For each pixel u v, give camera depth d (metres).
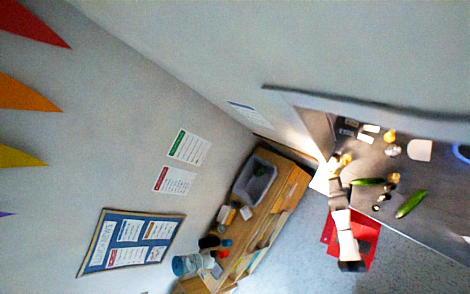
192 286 1.593
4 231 0.593
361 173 0.860
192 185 1.256
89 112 0.667
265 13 0.208
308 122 0.584
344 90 0.278
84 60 0.584
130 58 0.707
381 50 0.162
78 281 0.860
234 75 0.487
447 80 0.153
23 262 0.666
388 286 1.098
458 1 0.109
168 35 0.417
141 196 0.997
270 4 0.188
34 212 0.624
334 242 0.824
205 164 1.270
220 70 0.501
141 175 0.954
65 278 0.805
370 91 0.237
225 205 1.508
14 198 0.573
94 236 0.830
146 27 0.420
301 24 0.196
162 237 1.210
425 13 0.118
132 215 0.980
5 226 0.588
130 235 1.008
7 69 0.468
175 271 1.201
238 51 0.346
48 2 0.474
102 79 0.659
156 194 1.069
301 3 0.165
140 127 0.860
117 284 1.069
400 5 0.119
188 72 0.687
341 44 0.190
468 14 0.112
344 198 0.545
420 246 1.070
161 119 0.926
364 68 0.203
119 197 0.897
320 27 0.184
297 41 0.231
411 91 0.186
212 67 0.508
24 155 0.529
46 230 0.674
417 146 0.709
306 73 0.298
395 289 1.075
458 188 0.593
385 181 0.763
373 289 1.139
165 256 1.299
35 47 0.485
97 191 0.798
